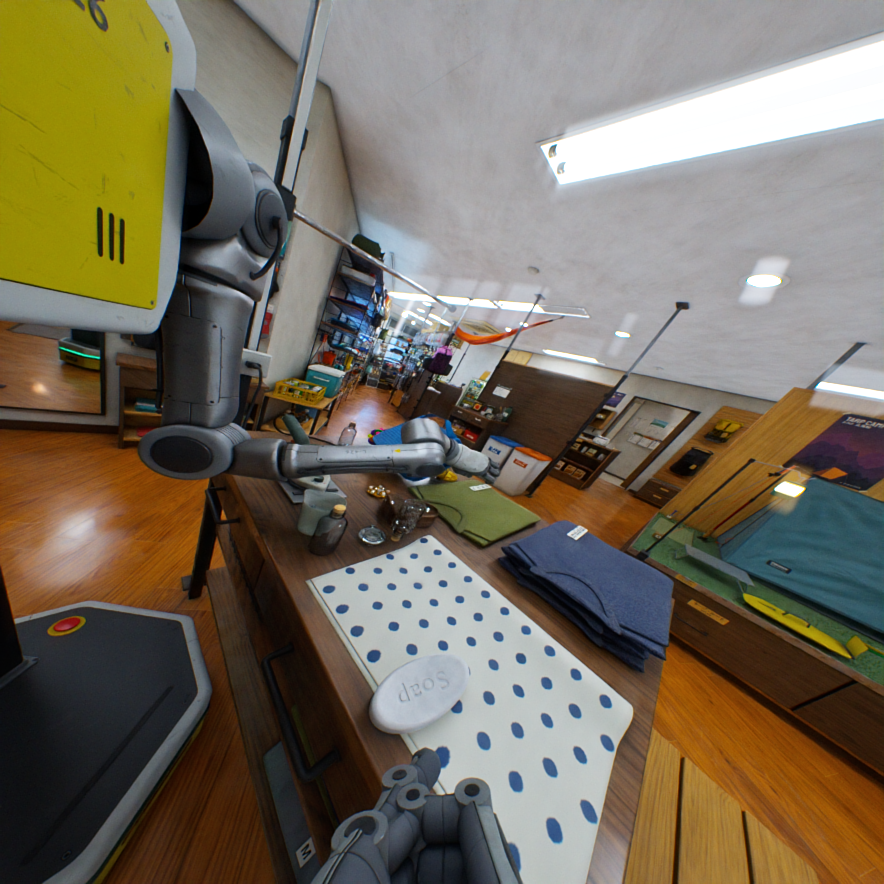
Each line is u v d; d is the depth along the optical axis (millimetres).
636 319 2784
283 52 1225
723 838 470
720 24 750
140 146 189
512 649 343
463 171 1580
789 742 1126
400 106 1305
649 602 462
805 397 2082
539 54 941
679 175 1195
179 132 216
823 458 2021
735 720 1145
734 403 4264
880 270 1330
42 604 786
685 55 830
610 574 519
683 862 427
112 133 172
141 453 355
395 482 711
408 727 225
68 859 364
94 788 418
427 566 438
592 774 250
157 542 1085
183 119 216
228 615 811
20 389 1363
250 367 619
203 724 664
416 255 3011
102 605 645
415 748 229
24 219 154
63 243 173
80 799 406
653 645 373
